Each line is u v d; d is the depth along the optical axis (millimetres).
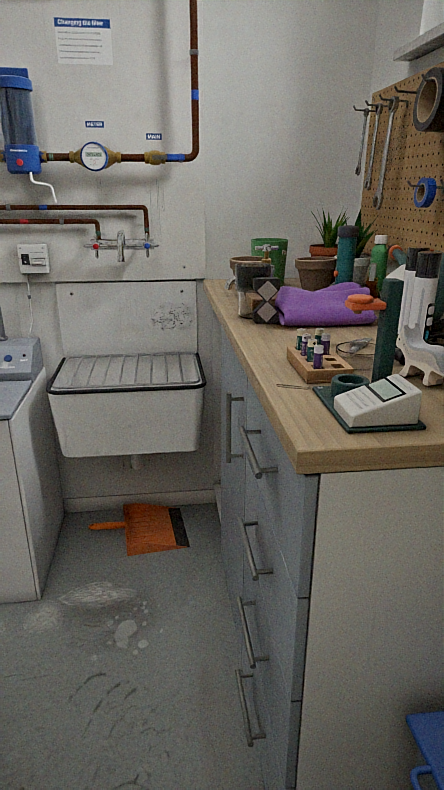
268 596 867
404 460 604
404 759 810
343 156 1642
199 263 1696
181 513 1986
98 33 1438
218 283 1635
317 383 786
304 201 1678
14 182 1549
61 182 1563
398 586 678
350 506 622
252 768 1117
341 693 740
